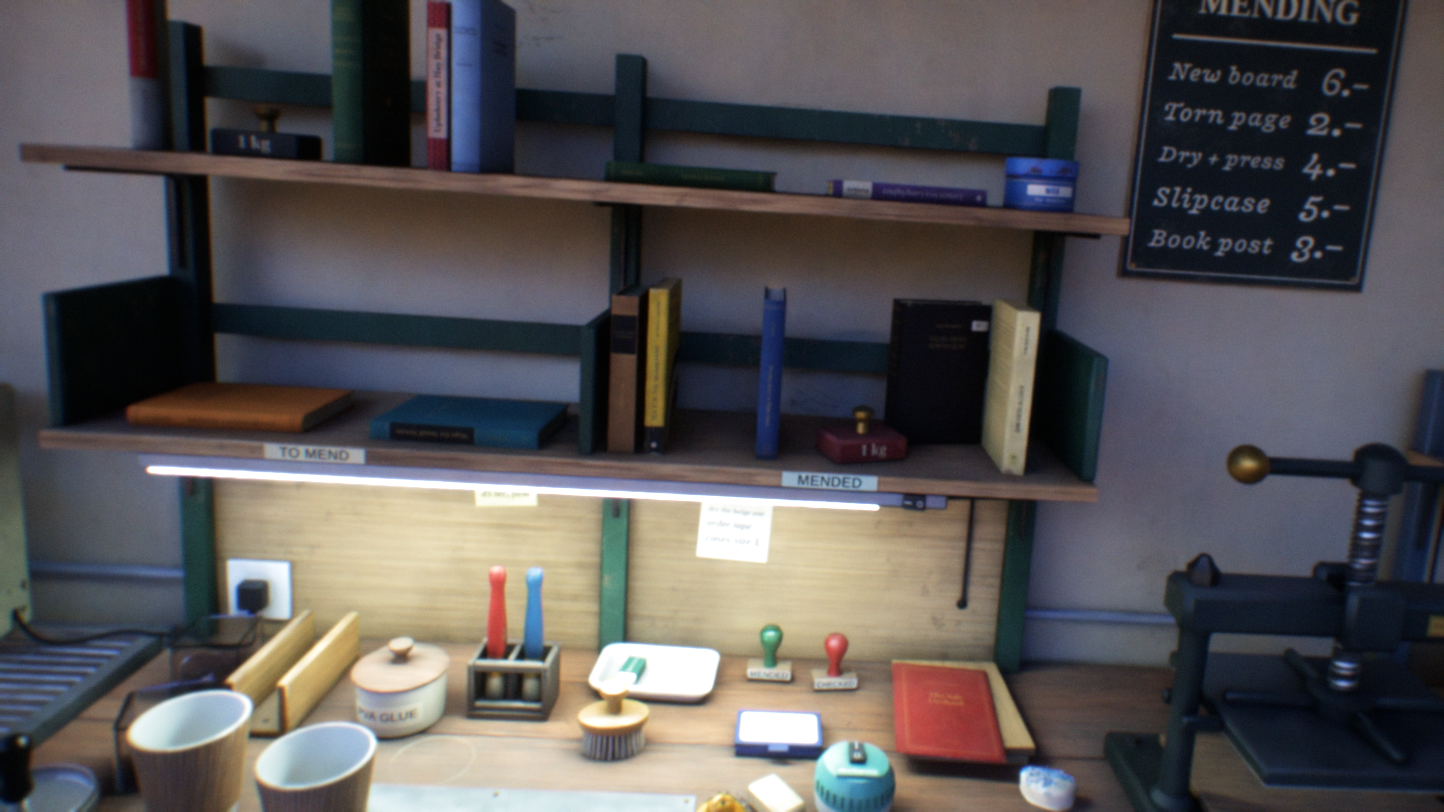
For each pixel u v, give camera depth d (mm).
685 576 1307
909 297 1306
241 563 1269
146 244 1253
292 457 1017
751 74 1248
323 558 1282
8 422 1193
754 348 1262
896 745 1099
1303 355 1342
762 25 1239
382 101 1038
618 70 1173
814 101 1257
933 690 1223
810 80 1253
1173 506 1372
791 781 1060
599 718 1073
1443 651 1365
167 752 872
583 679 1239
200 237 1200
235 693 969
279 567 1272
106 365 1075
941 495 1062
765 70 1248
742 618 1320
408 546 1284
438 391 1301
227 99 1227
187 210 1180
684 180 1028
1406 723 978
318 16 1215
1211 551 1385
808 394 1322
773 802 986
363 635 1302
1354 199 1297
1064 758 1142
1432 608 955
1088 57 1262
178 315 1201
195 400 1080
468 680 1125
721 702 1208
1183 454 1359
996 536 1315
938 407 1182
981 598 1330
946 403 1183
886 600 1324
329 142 1241
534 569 1139
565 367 1302
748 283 1294
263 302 1272
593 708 1091
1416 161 1303
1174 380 1340
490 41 1018
